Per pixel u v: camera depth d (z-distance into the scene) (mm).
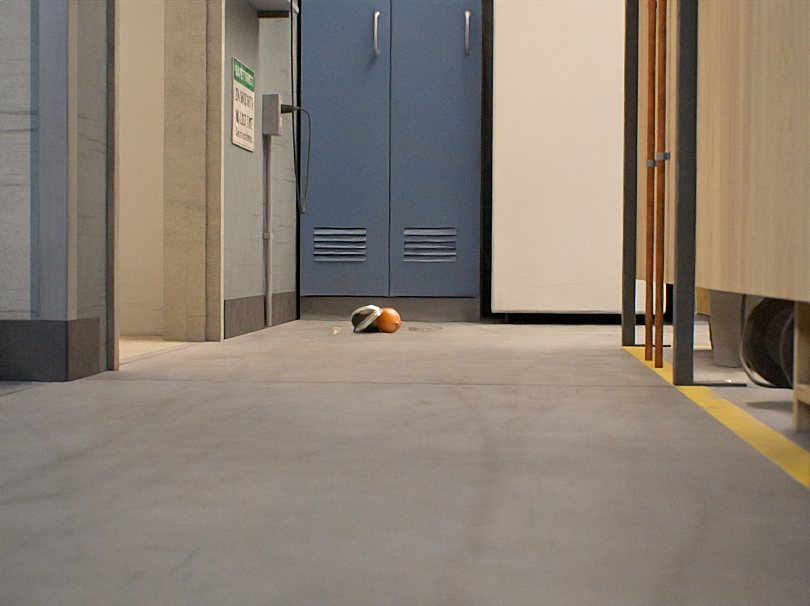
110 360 2560
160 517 1103
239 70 3743
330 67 4748
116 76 2554
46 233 2311
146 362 2775
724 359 2763
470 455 1470
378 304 4776
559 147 4530
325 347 3297
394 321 3967
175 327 3509
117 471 1341
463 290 4735
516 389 2238
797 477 1327
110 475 1316
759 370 2060
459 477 1319
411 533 1045
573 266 4537
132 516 1106
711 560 955
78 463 1392
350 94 4746
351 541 1014
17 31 2310
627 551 984
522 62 4532
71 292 2329
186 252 3488
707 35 2180
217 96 3485
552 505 1170
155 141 3737
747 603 834
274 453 1475
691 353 2313
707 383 2312
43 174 2309
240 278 3811
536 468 1380
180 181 3498
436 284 4741
